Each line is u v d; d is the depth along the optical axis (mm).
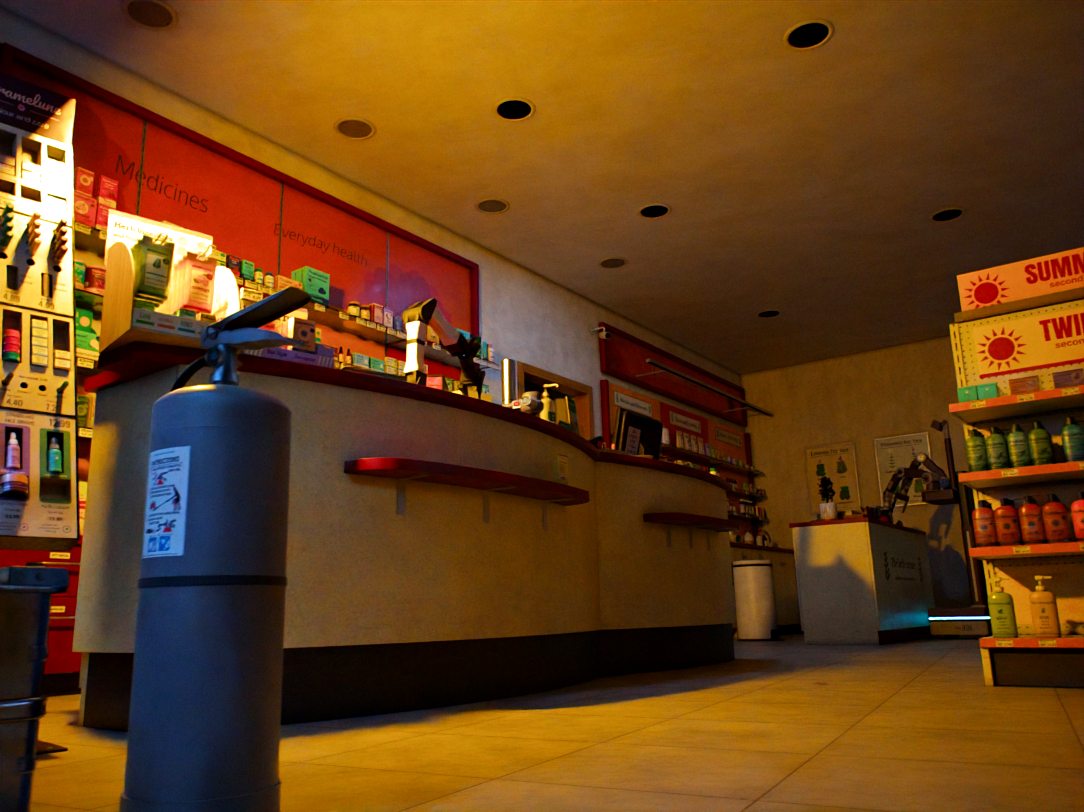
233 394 1232
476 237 6352
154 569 1183
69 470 2041
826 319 8337
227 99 4599
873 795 1286
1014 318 3340
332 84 4490
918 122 4964
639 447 4632
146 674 1152
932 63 4425
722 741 1844
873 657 4715
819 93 4663
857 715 2231
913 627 6999
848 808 1207
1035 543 2964
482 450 2972
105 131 4197
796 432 9730
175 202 4449
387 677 2533
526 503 3147
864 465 9218
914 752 1652
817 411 9625
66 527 1972
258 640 1188
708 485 4718
